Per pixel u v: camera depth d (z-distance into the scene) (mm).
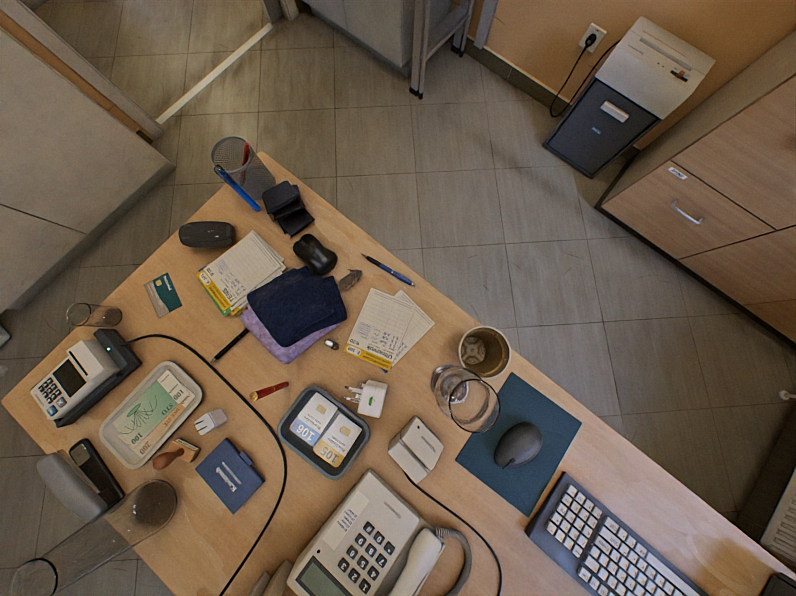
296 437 489
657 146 1182
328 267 530
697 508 480
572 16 1144
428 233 1357
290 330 461
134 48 1544
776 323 1179
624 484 486
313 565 414
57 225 1121
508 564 461
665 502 481
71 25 1569
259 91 1499
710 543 470
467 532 470
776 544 942
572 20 1154
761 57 892
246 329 519
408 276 552
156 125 1402
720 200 960
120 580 1073
